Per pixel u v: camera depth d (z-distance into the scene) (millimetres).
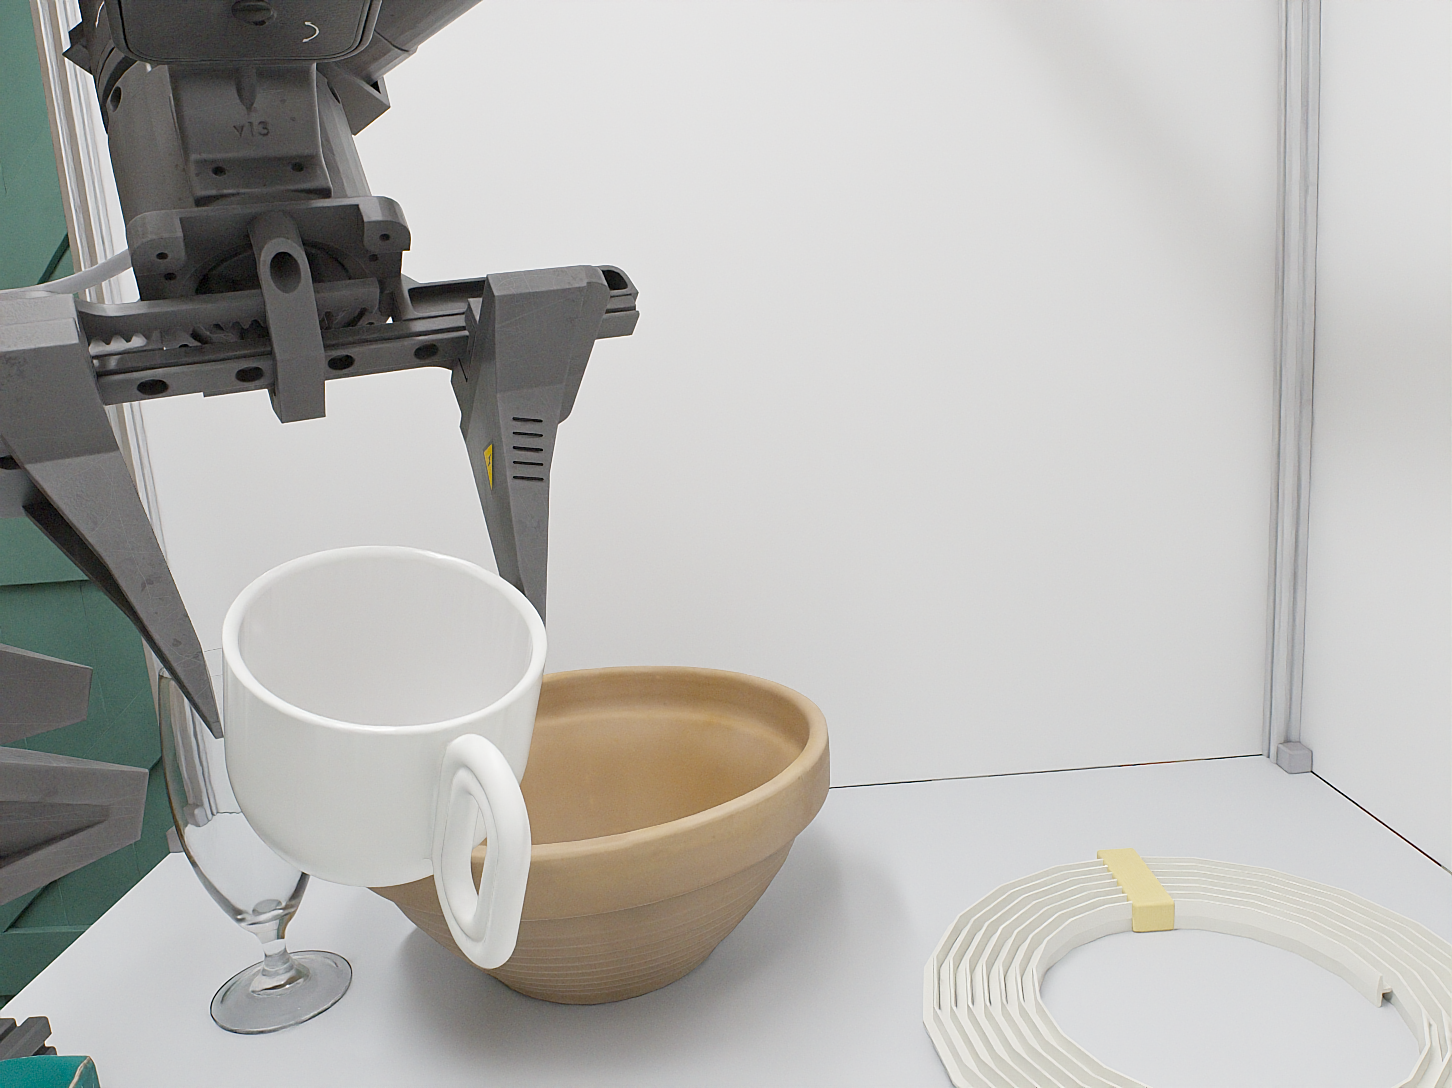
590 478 766
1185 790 761
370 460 763
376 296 235
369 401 754
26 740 1680
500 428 230
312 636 223
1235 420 760
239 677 179
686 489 768
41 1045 531
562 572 780
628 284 272
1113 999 531
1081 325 746
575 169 723
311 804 184
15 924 1749
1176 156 723
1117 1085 445
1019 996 512
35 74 1472
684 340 747
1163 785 772
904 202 728
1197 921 585
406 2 248
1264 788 753
